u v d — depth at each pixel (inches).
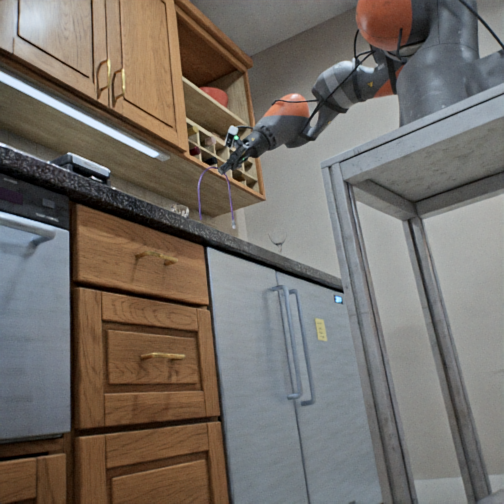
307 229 110.84
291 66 123.08
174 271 50.88
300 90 120.21
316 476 63.55
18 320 35.02
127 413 40.87
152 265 48.37
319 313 77.88
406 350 95.27
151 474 41.30
